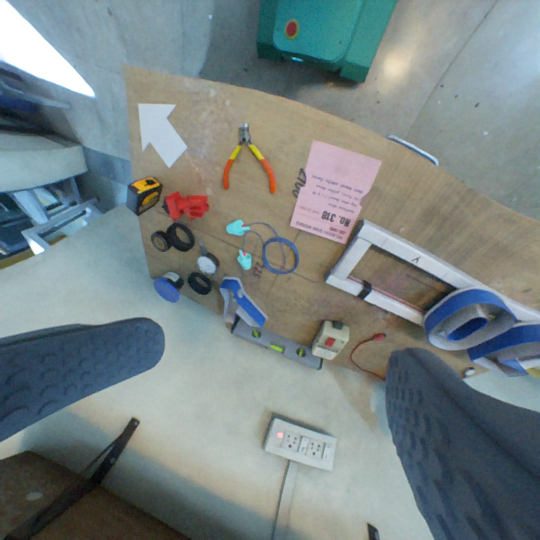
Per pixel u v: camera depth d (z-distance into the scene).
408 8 0.535
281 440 0.429
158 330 0.075
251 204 0.373
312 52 0.524
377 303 0.391
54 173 1.241
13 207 1.442
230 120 0.287
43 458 0.311
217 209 0.404
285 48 0.536
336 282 0.392
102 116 1.124
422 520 0.393
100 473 0.315
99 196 1.668
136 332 0.065
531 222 0.227
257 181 0.341
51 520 0.232
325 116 0.247
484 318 0.293
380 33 0.507
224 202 0.389
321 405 0.549
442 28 0.538
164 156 0.360
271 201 0.357
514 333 0.300
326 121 0.251
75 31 0.868
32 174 1.128
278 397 0.539
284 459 0.425
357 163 0.272
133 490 0.314
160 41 0.777
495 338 0.324
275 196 0.349
